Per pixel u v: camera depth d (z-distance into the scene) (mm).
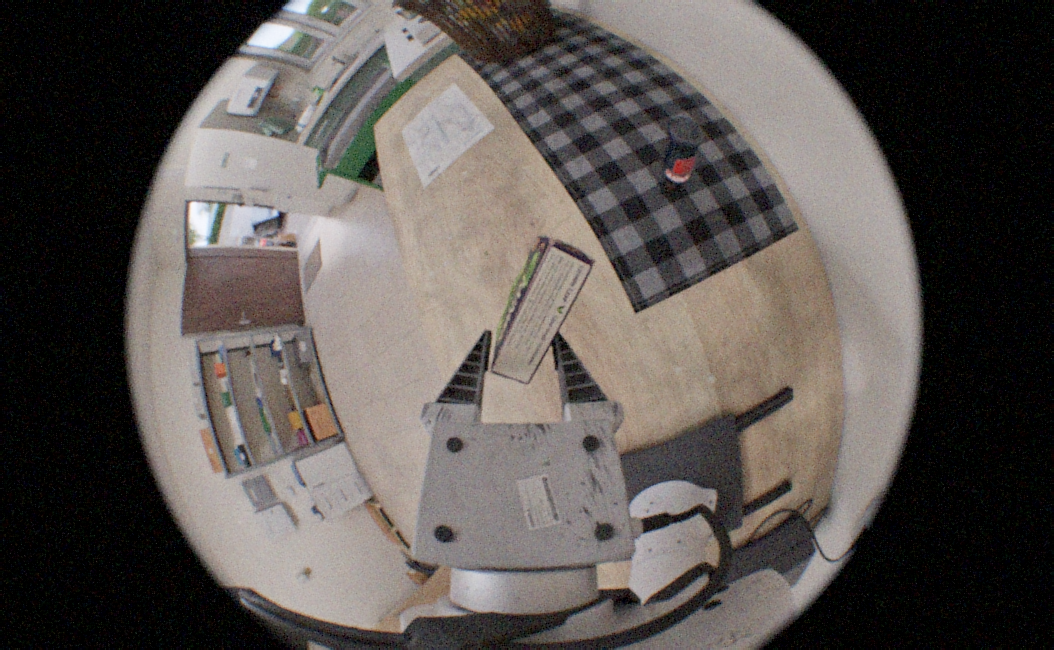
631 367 356
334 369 2304
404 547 2161
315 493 1665
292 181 1264
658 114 285
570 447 85
